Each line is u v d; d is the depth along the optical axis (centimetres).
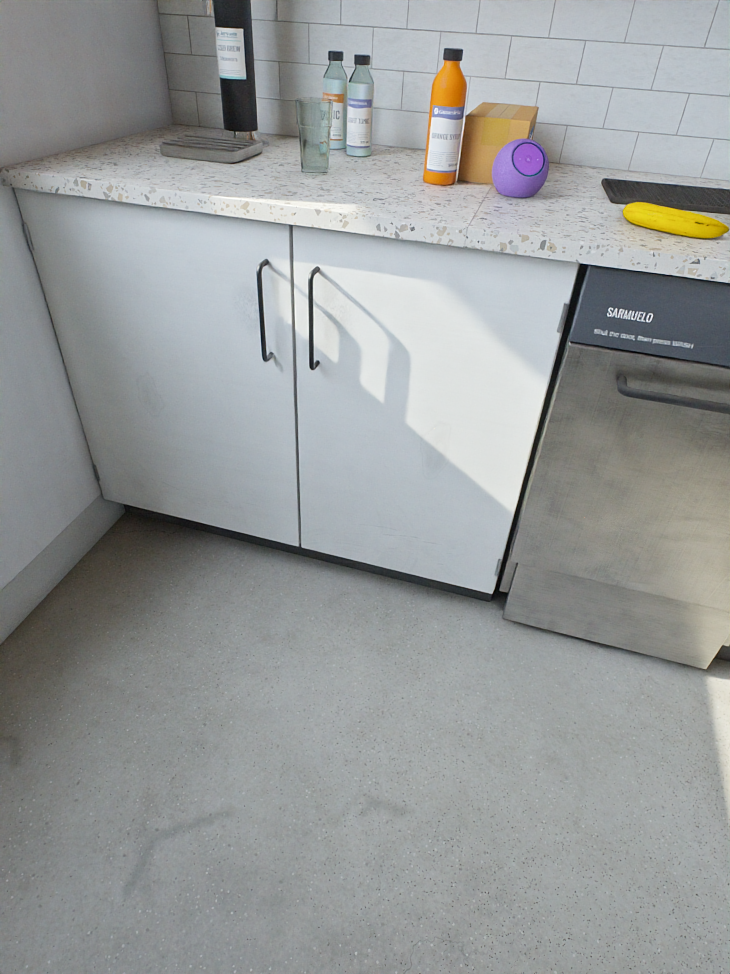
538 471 116.0
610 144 132.1
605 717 128.3
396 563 143.4
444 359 109.1
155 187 103.8
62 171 110.0
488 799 113.9
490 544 131.6
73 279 121.8
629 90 125.8
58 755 116.8
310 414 124.8
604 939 97.3
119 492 157.1
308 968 92.7
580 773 118.6
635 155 132.0
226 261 109.9
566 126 132.5
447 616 147.9
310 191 106.5
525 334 102.2
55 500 143.5
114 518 168.1
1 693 126.5
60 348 133.7
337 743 121.2
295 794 113.0
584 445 110.0
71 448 145.0
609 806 113.8
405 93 137.5
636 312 94.0
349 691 130.5
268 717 124.9
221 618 144.4
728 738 125.8
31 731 120.3
